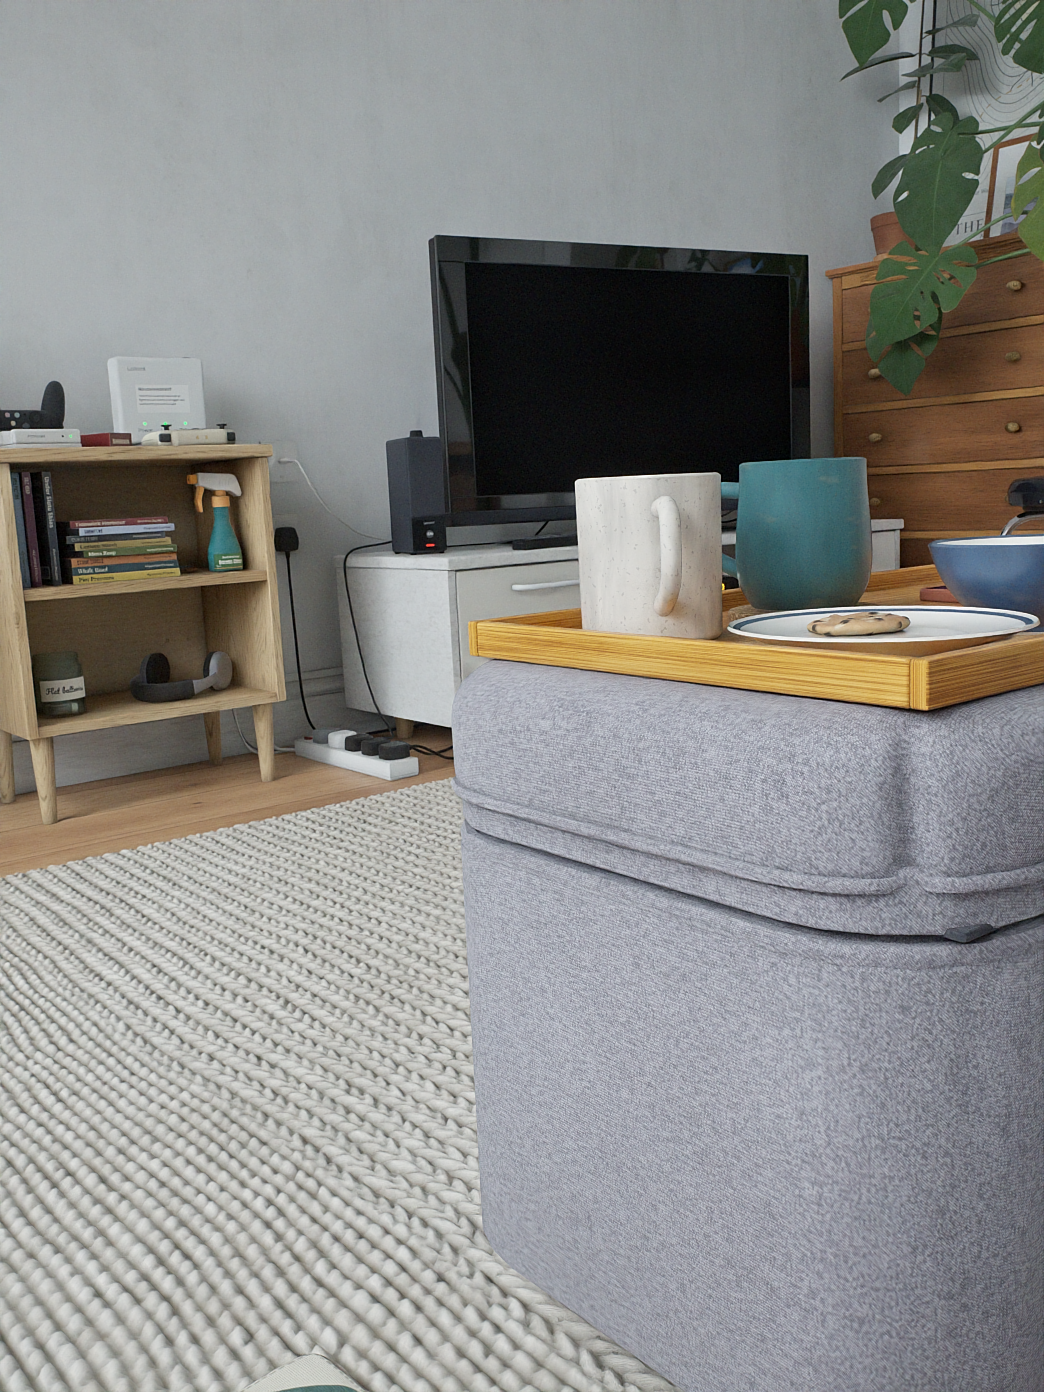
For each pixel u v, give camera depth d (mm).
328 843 1893
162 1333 795
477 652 749
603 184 3145
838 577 774
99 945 1506
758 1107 569
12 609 2045
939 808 510
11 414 2187
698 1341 622
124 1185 964
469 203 2903
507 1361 754
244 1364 761
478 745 690
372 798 2180
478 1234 877
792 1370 575
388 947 1448
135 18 2394
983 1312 548
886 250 3581
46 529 2123
